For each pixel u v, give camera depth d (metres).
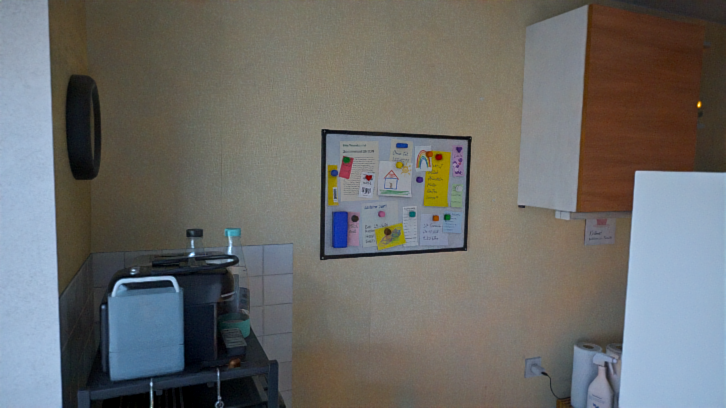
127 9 1.366
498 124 1.908
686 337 0.632
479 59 1.846
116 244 1.413
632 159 1.764
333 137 1.633
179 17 1.421
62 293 0.969
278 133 1.567
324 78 1.611
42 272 0.888
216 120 1.488
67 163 1.026
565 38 1.732
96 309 1.403
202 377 0.973
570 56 1.712
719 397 0.595
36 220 0.877
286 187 1.593
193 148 1.469
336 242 1.644
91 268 1.357
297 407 1.684
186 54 1.437
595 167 1.694
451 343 1.913
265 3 1.514
